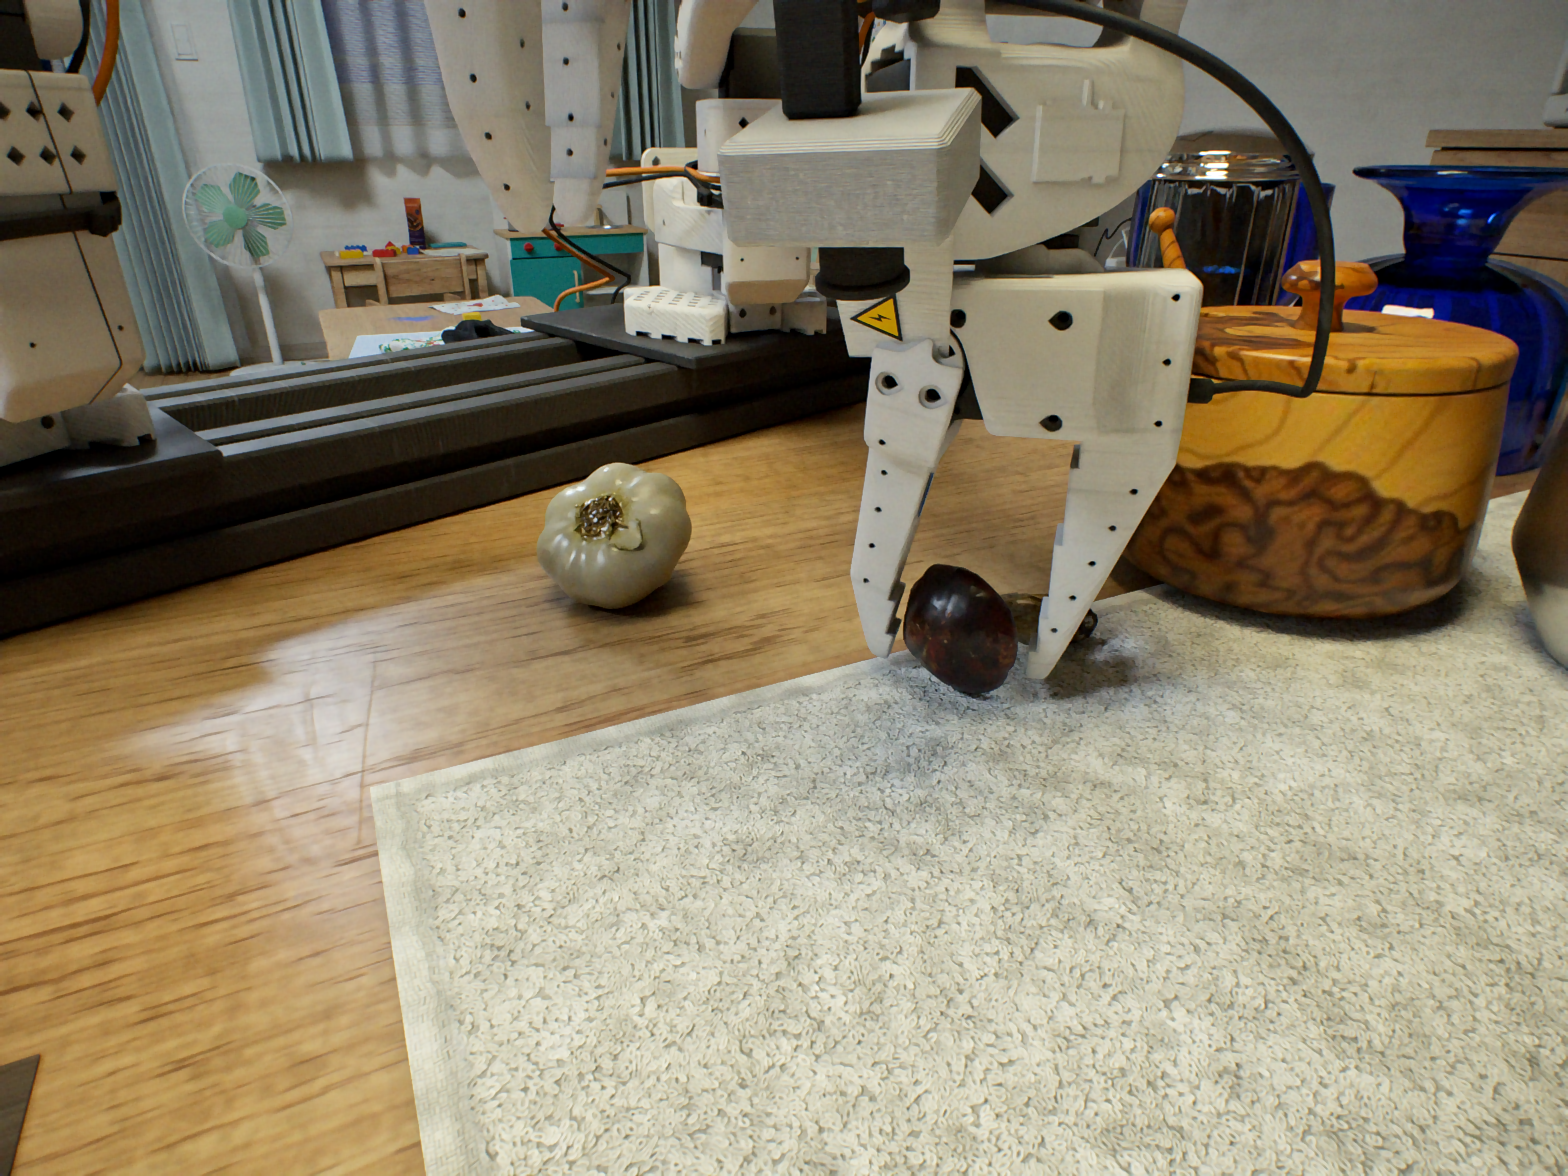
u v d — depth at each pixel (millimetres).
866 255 156
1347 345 256
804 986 159
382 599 300
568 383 394
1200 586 278
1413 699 241
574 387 389
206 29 3350
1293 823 197
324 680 255
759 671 260
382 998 161
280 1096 145
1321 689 245
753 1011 154
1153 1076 144
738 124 383
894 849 190
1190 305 185
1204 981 160
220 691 250
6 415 246
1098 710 236
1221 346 259
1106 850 190
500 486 377
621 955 165
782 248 412
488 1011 154
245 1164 135
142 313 3490
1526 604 290
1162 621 280
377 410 357
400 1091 145
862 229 143
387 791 206
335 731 234
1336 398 244
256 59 3361
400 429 340
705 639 277
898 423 206
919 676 251
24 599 275
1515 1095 141
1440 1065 146
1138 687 246
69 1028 156
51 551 282
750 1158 132
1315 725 230
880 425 208
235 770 219
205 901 181
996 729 228
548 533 288
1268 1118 138
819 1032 151
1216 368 260
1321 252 163
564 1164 131
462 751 226
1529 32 1648
